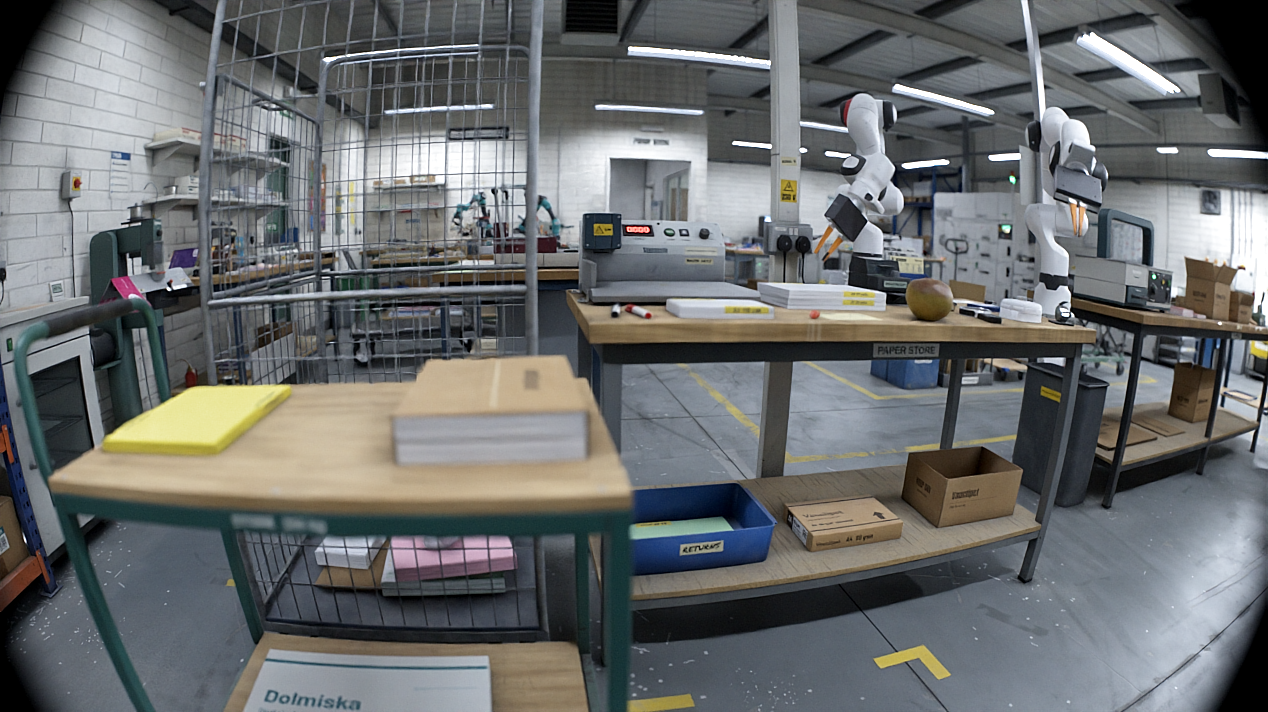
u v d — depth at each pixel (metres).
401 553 1.371
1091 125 7.752
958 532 1.598
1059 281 1.710
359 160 7.577
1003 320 1.483
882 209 1.667
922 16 5.260
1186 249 6.082
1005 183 10.472
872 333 1.289
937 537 1.581
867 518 1.621
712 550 1.465
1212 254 5.544
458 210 6.566
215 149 3.124
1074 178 1.123
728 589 1.413
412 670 0.981
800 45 7.436
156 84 2.543
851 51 7.088
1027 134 1.552
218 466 0.594
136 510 0.512
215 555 1.724
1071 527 1.950
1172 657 1.054
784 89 1.837
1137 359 1.903
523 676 1.050
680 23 7.010
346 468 0.623
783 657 1.433
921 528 1.645
